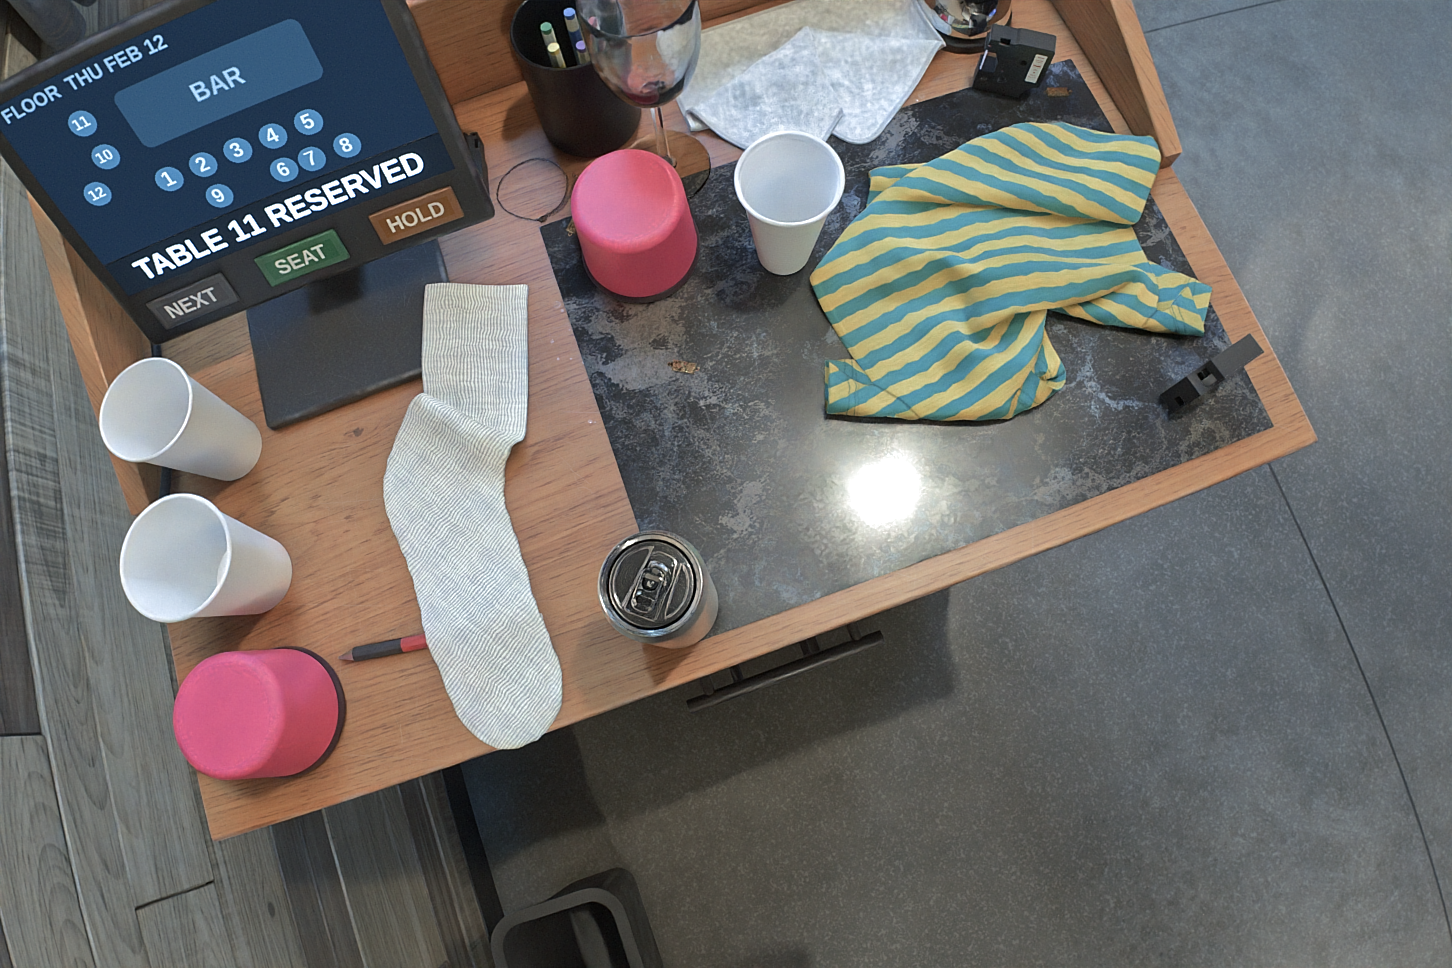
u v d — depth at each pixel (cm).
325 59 45.5
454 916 124.5
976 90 62.5
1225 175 171.4
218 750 46.0
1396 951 132.3
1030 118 61.7
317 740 50.6
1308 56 178.5
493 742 52.3
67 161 44.5
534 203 61.9
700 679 64.6
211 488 57.7
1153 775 143.3
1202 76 177.8
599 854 144.6
